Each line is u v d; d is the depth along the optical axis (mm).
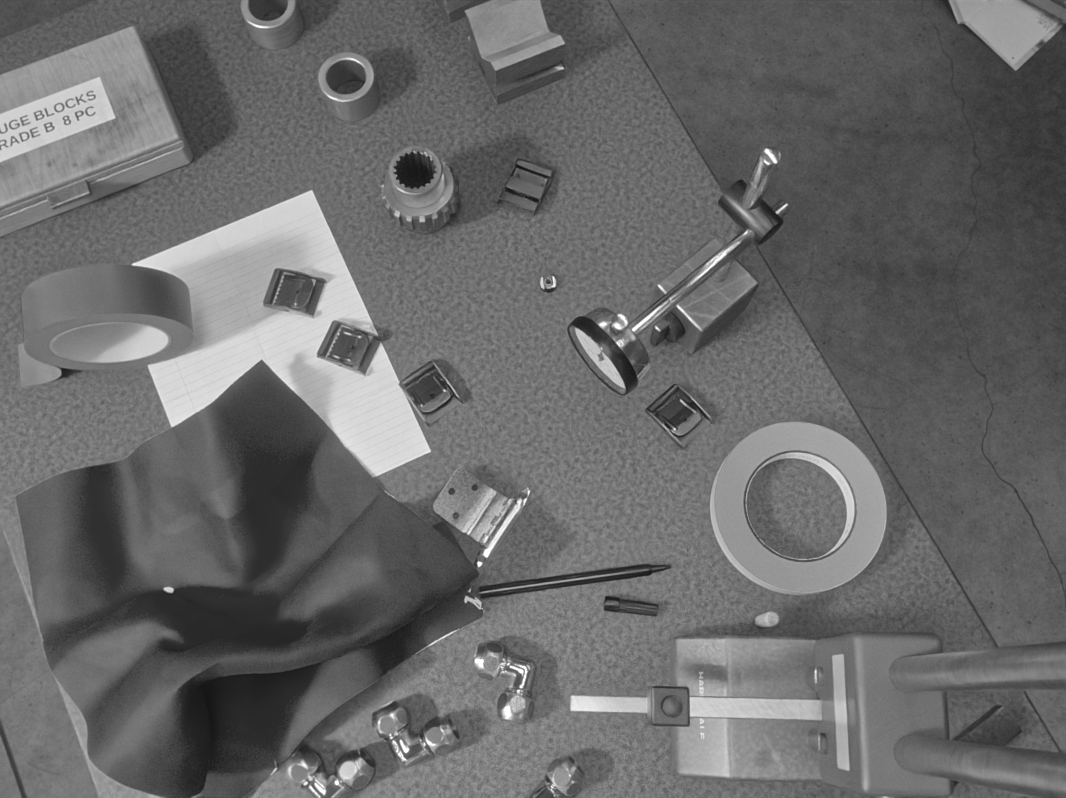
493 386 808
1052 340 1776
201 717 673
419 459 791
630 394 807
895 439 1726
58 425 796
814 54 1925
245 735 734
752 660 709
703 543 776
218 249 836
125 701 655
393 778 729
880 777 524
